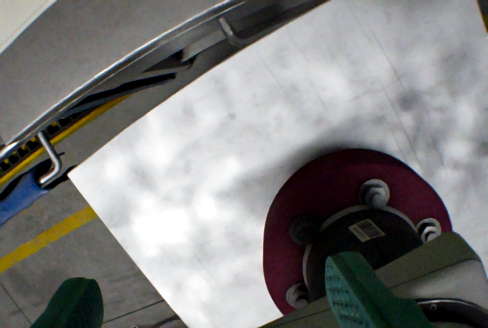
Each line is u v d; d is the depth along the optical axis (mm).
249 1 269
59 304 107
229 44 1033
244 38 353
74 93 287
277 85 299
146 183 352
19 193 553
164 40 274
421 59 267
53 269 1466
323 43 277
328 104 299
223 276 383
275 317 397
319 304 201
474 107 274
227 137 324
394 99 287
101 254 1402
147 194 357
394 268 184
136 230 374
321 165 298
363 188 278
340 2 259
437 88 274
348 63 281
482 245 328
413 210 281
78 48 269
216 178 341
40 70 280
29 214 1372
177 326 1498
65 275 1469
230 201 349
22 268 1490
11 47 273
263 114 311
